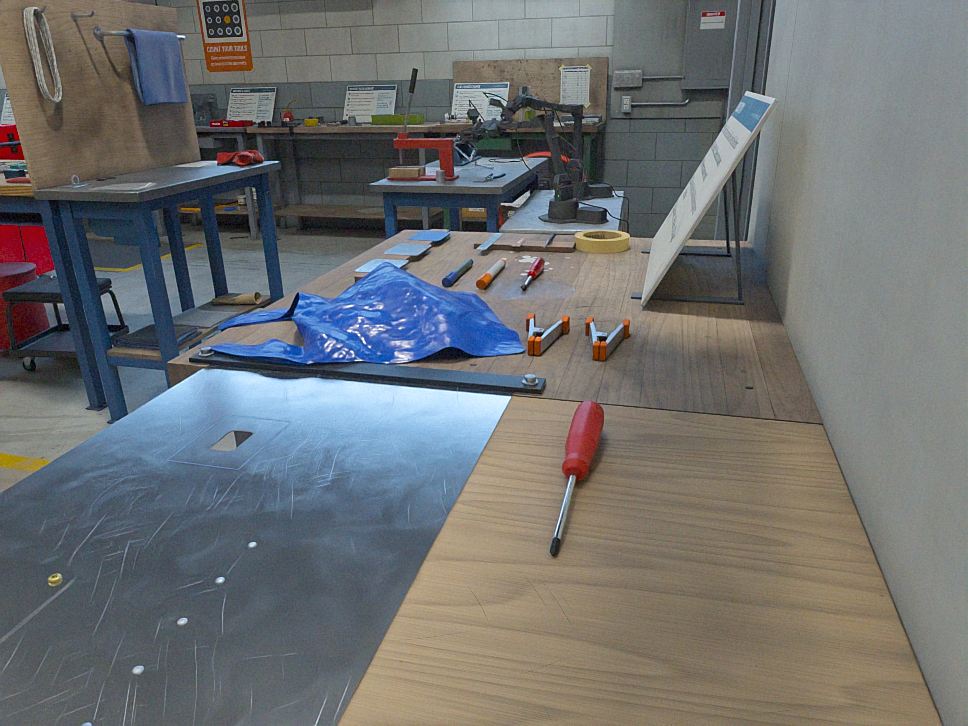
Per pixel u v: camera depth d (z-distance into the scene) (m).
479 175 3.229
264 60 5.811
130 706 0.382
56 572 0.487
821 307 0.724
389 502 0.562
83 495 0.581
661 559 0.491
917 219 0.461
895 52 0.538
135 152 2.753
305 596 0.461
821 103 0.806
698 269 1.216
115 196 2.268
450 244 1.441
